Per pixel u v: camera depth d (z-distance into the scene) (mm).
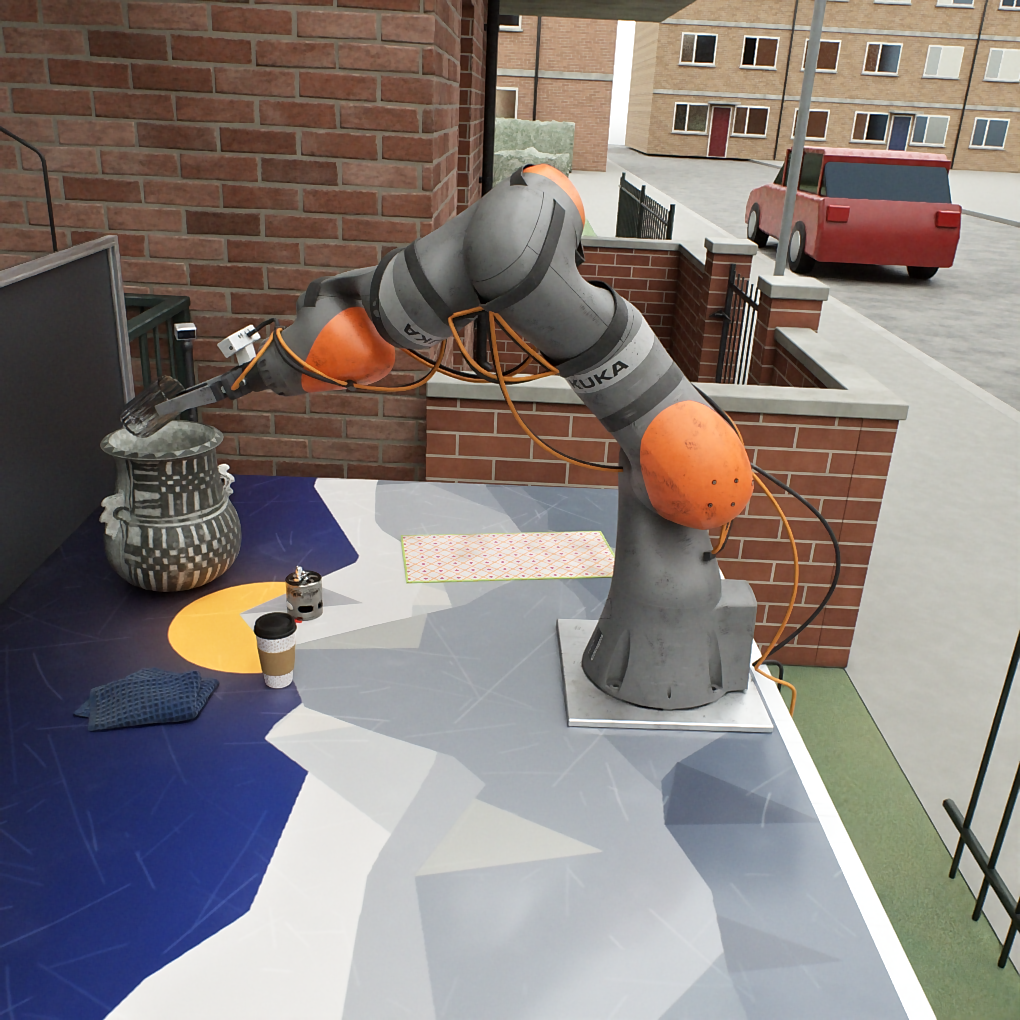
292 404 2967
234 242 2781
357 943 1052
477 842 1204
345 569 1883
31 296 1761
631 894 1136
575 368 1278
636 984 1019
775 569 3049
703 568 1459
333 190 2722
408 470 3049
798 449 2893
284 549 1953
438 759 1353
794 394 2864
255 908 1090
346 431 3001
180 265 2807
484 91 6143
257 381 1513
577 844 1209
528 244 1149
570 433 2882
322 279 1461
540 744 1395
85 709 1413
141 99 2636
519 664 1593
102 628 1636
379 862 1165
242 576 1835
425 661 1588
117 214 2754
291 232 2769
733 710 1476
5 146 2689
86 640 1598
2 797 1239
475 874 1154
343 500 2205
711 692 1489
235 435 3012
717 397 2818
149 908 1083
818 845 1228
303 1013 968
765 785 1334
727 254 4893
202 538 1696
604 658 1511
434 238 1299
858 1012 1000
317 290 1448
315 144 2675
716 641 1492
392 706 1465
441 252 1287
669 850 1207
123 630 1633
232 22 2561
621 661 1501
